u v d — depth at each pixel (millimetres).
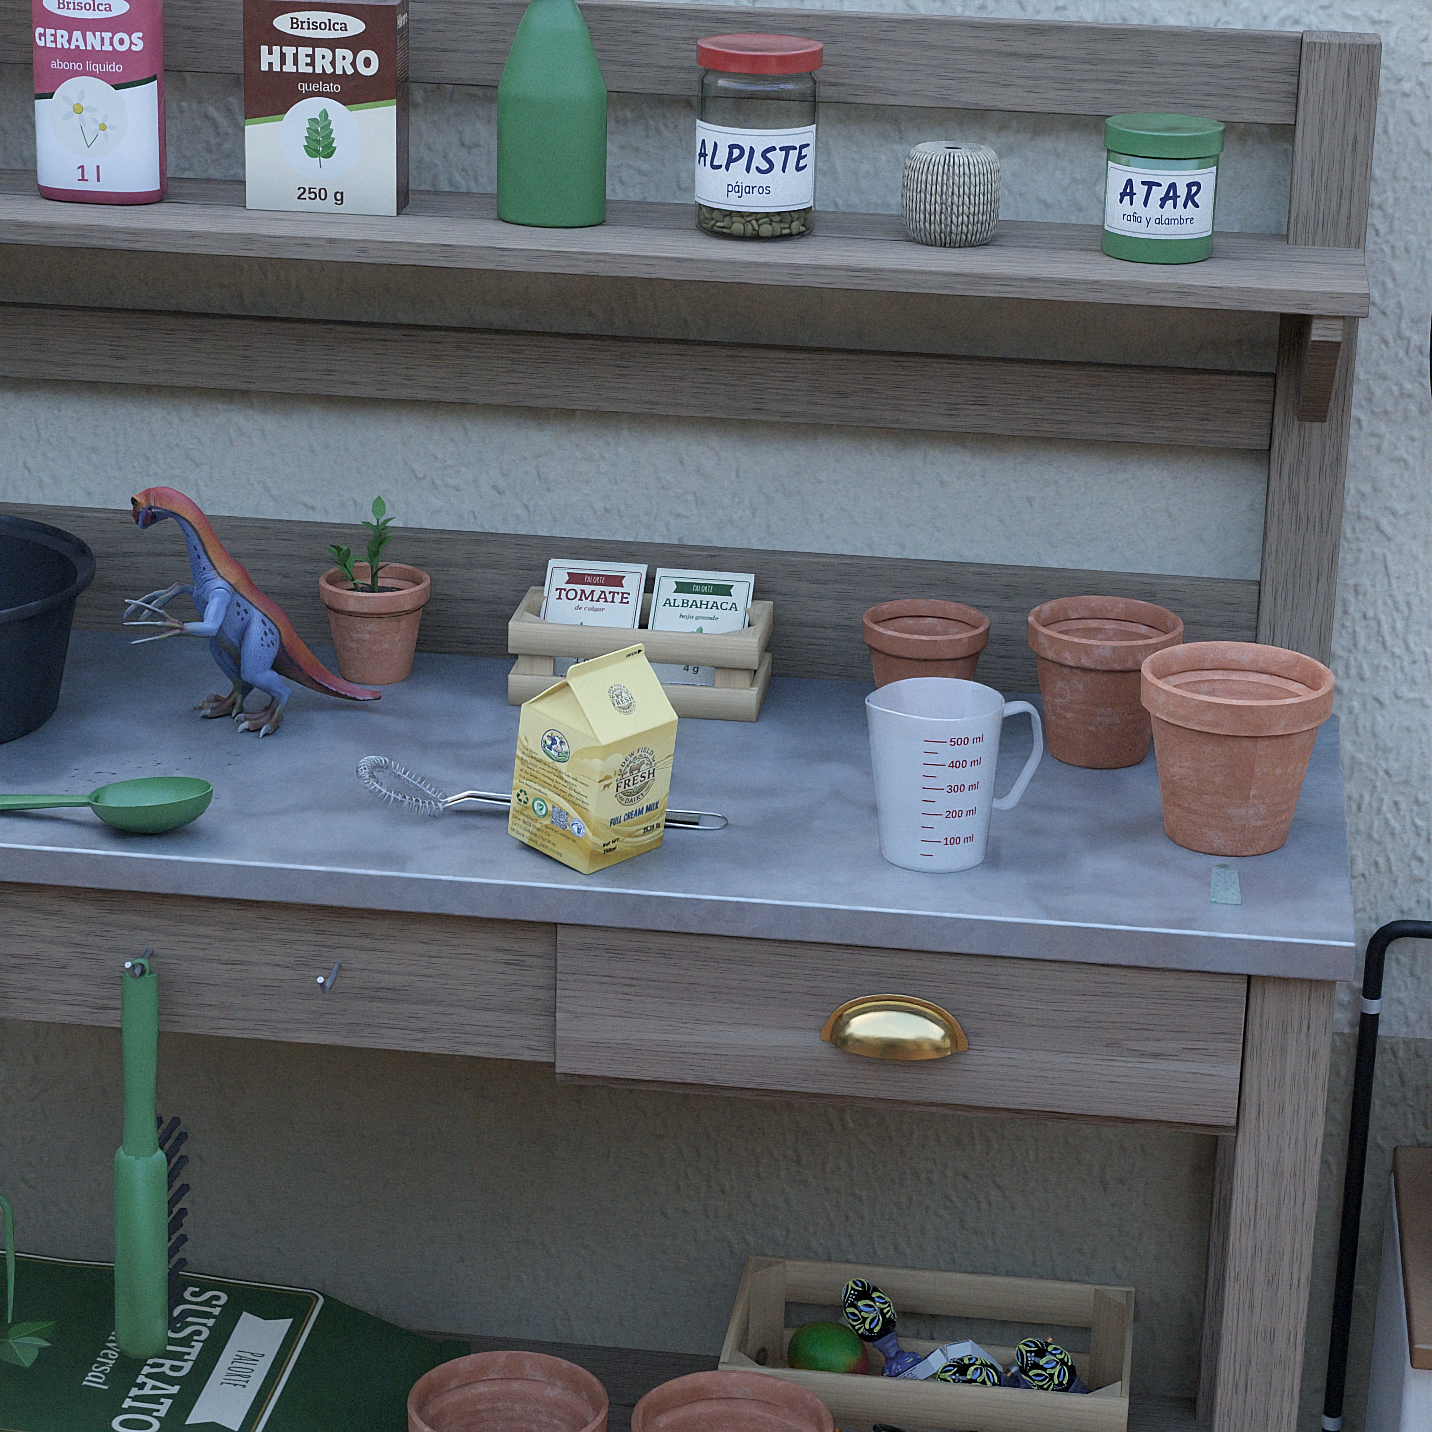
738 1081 2629
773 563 3004
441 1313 3345
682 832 2690
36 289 3073
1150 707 2654
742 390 2970
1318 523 2928
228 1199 3335
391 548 3043
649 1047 2630
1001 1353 3237
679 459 3048
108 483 3121
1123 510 3013
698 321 3007
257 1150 3315
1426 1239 2995
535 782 2618
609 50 2893
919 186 2804
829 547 3056
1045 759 2856
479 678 3003
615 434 3048
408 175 2909
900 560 3000
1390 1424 2965
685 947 2600
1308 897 2602
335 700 2944
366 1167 3306
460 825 2692
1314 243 2855
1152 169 2756
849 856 2654
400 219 2864
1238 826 2658
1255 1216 2624
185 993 2683
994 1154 3220
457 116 2977
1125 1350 3098
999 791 2787
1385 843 3078
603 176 2849
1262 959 2537
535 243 2794
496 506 3083
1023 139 2923
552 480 3069
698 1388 2974
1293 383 2894
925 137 2933
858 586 3001
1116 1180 3213
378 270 3028
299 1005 2674
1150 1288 3243
